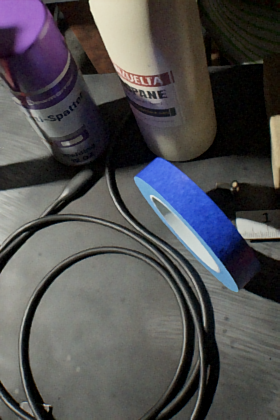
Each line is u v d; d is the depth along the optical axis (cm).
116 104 62.0
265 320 47.6
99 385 48.2
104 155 59.2
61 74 47.5
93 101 55.1
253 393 45.2
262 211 51.1
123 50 41.4
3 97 66.3
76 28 67.7
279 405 44.3
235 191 53.0
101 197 56.9
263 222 50.6
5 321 52.9
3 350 51.6
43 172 59.9
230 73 60.4
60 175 59.3
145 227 54.2
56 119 51.1
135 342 49.2
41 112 49.9
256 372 45.8
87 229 55.5
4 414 48.9
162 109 47.6
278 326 47.1
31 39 43.0
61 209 57.3
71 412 47.7
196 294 50.0
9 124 64.1
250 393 45.2
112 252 53.4
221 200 53.7
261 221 50.7
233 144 56.3
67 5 63.1
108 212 55.9
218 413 45.1
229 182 54.4
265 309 48.0
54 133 53.3
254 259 42.5
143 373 47.8
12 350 51.4
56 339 51.0
